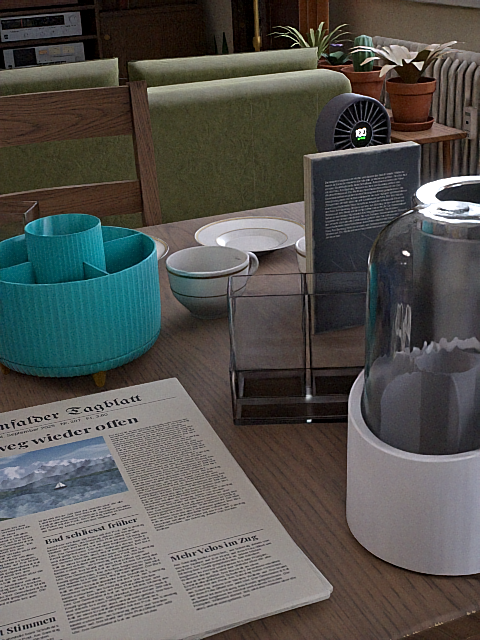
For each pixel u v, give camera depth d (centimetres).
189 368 87.2
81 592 56.4
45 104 152.5
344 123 103.3
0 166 229.5
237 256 100.0
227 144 250.9
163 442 72.5
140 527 62.3
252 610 54.3
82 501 65.5
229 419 77.9
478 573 58.2
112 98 154.3
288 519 64.4
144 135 156.3
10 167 230.5
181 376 85.7
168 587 56.5
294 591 55.6
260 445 73.8
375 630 53.9
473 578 57.8
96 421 76.1
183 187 250.3
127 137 239.4
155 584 56.8
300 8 382.7
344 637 53.5
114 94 154.1
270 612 54.3
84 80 246.5
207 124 246.7
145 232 126.9
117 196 158.8
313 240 88.4
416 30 342.3
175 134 244.2
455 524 56.1
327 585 56.9
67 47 496.7
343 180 87.2
